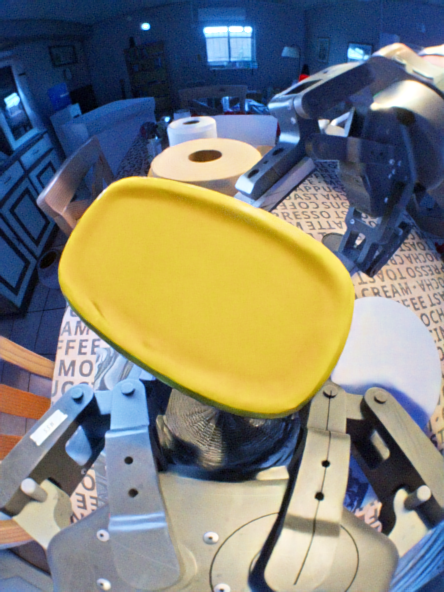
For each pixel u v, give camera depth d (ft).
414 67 0.188
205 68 9.208
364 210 0.382
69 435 0.172
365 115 0.262
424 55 0.171
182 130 1.332
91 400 0.212
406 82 0.219
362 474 0.747
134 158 2.532
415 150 0.279
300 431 0.239
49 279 4.090
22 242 4.391
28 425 2.965
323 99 0.205
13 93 2.787
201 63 8.876
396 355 0.962
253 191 0.280
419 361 0.926
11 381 3.431
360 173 0.308
